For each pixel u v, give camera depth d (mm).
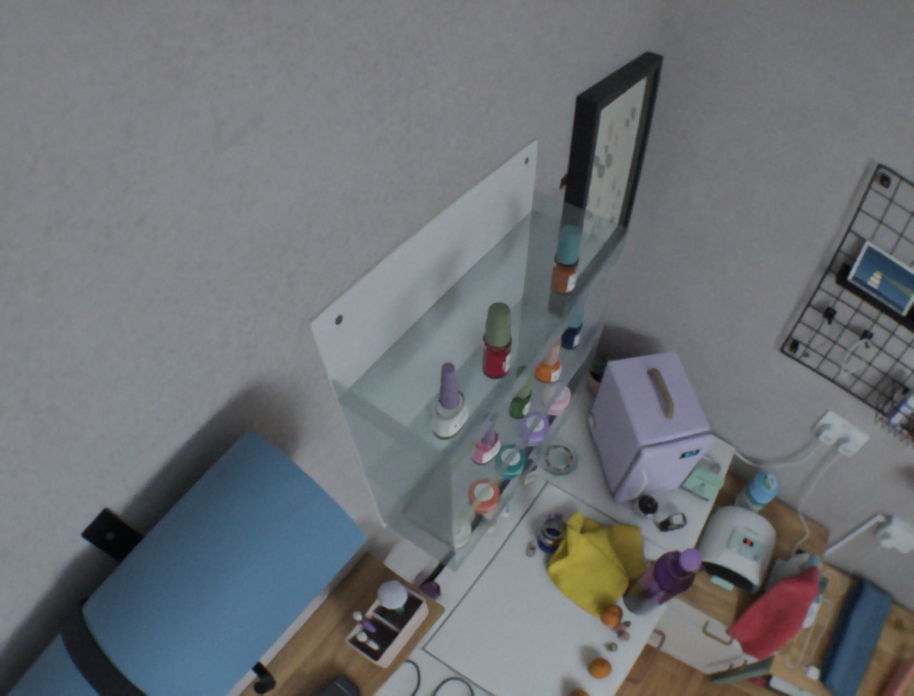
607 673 915
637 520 1172
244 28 215
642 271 1144
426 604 622
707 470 1240
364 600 674
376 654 622
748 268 949
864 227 707
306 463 474
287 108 269
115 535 291
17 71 131
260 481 290
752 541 1129
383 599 537
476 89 412
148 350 268
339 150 323
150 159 214
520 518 1194
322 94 285
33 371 203
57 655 214
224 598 256
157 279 253
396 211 410
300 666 611
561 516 1182
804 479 1188
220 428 352
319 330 394
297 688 590
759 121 732
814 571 950
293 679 598
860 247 736
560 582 1088
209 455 353
